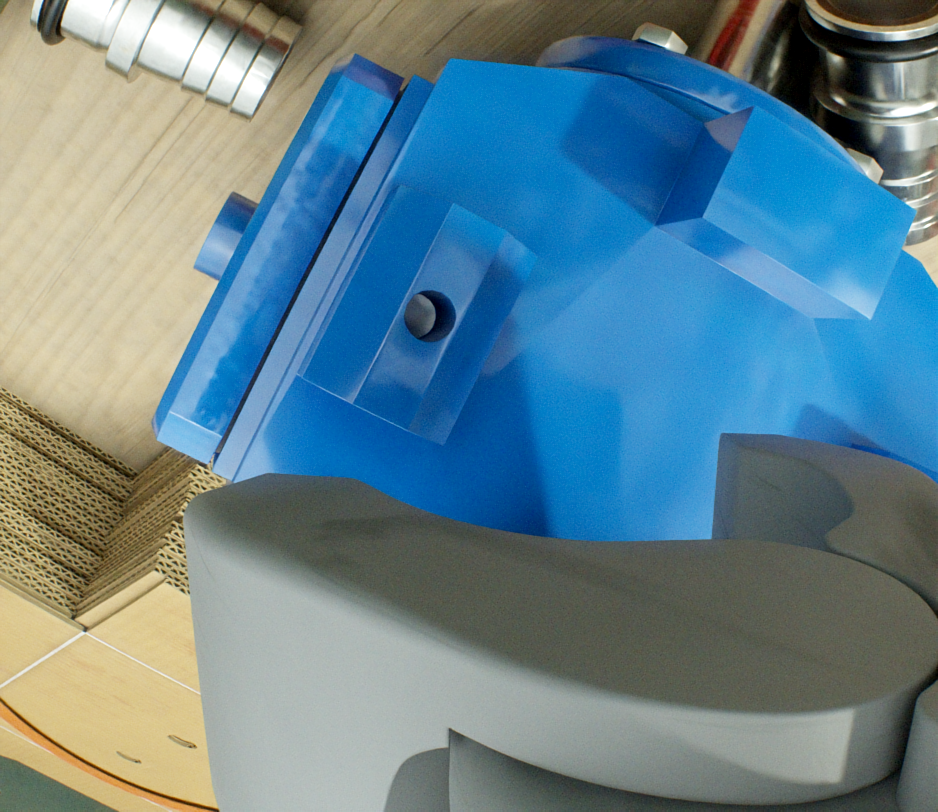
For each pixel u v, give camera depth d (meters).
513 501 0.260
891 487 0.159
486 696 0.114
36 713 0.797
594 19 0.364
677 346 0.265
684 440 0.268
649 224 0.261
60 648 0.657
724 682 0.107
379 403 0.223
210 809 0.882
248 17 0.360
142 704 0.698
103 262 0.528
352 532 0.145
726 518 0.206
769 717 0.102
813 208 0.240
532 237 0.256
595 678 0.108
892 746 0.106
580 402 0.261
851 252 0.242
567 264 0.258
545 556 0.136
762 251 0.238
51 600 0.619
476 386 0.256
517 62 0.385
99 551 0.649
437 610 0.122
